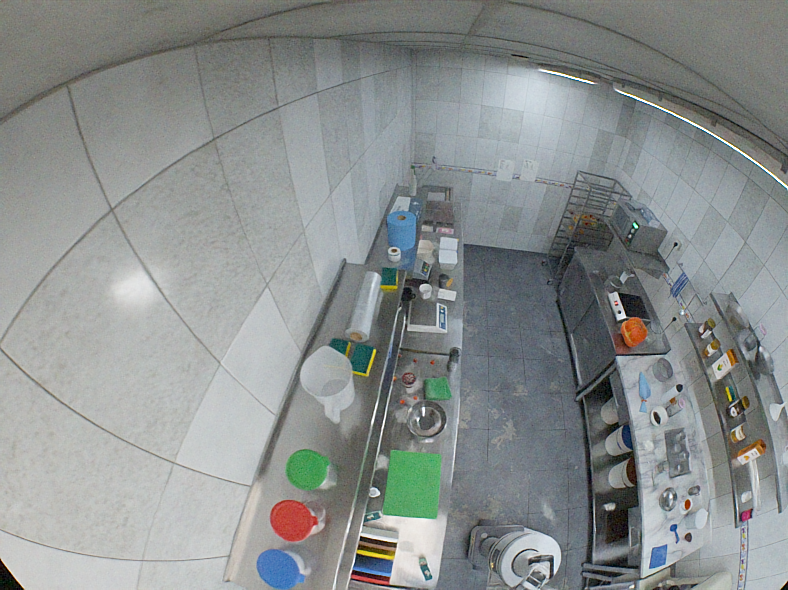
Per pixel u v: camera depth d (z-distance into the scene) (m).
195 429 0.415
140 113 0.253
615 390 1.711
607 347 2.026
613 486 1.451
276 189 0.696
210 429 0.461
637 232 1.952
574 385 2.481
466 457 2.048
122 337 0.273
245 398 0.609
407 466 1.325
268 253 0.700
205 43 0.310
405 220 1.791
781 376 0.462
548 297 3.444
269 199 0.671
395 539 0.826
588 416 2.028
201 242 0.451
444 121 3.012
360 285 1.132
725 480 0.584
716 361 1.023
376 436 1.042
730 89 0.146
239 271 0.583
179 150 0.355
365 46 1.145
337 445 0.729
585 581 0.935
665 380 1.508
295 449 0.706
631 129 2.424
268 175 0.647
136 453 0.252
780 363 0.499
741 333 0.847
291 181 0.768
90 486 0.135
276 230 0.727
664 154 1.891
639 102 2.159
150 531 0.206
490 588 1.115
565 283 3.094
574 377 2.552
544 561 0.630
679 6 0.065
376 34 0.766
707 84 0.196
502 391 2.520
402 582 0.805
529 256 4.076
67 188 0.164
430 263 2.636
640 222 1.925
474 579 1.191
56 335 0.155
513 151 3.092
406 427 1.523
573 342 2.706
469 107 2.843
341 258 1.310
